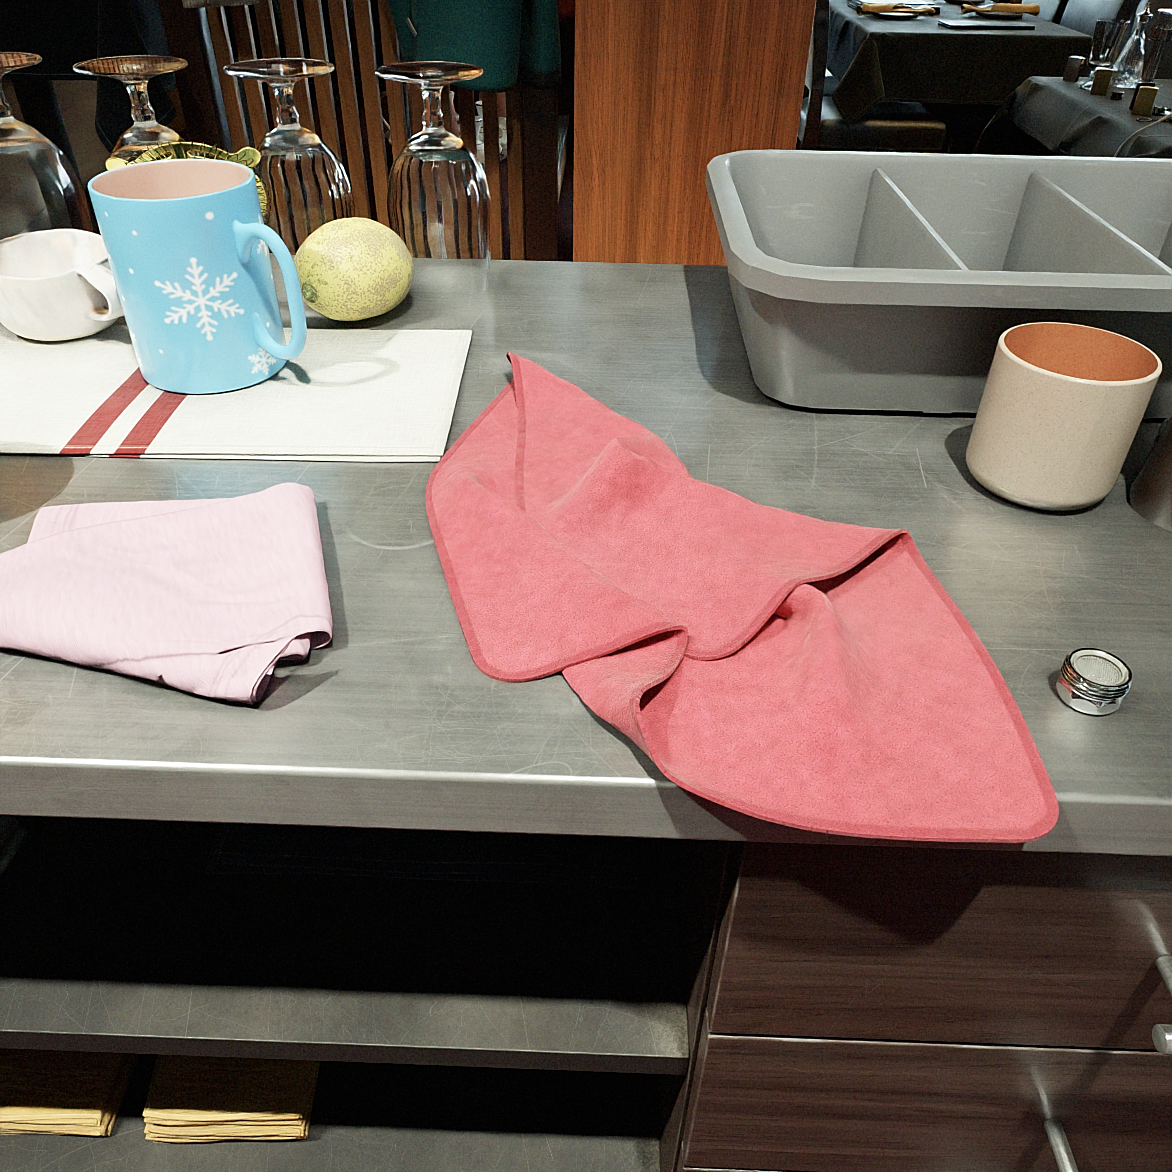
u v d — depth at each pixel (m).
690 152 1.620
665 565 0.463
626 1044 0.562
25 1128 0.738
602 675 0.395
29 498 0.515
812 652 0.401
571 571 0.439
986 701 0.396
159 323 0.581
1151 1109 0.527
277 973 0.595
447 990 0.588
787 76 1.546
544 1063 0.566
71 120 2.887
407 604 0.446
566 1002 0.583
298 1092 0.735
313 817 0.380
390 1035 0.565
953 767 0.366
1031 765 0.368
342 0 1.673
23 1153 0.738
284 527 0.467
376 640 0.425
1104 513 0.519
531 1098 0.777
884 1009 0.472
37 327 0.655
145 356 0.603
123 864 0.658
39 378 0.628
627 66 1.544
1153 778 0.367
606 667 0.402
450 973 0.597
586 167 1.640
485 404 0.613
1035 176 0.747
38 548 0.459
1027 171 0.754
